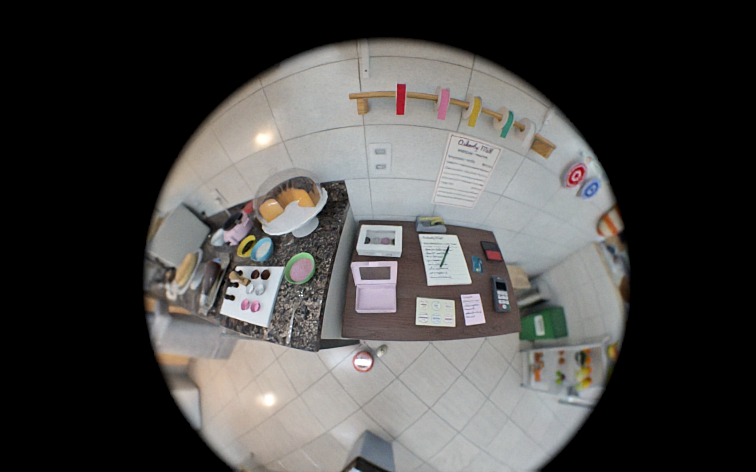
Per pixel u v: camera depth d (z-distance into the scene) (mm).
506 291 489
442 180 457
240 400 808
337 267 499
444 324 467
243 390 865
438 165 407
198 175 257
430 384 998
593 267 486
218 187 363
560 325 703
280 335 336
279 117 218
